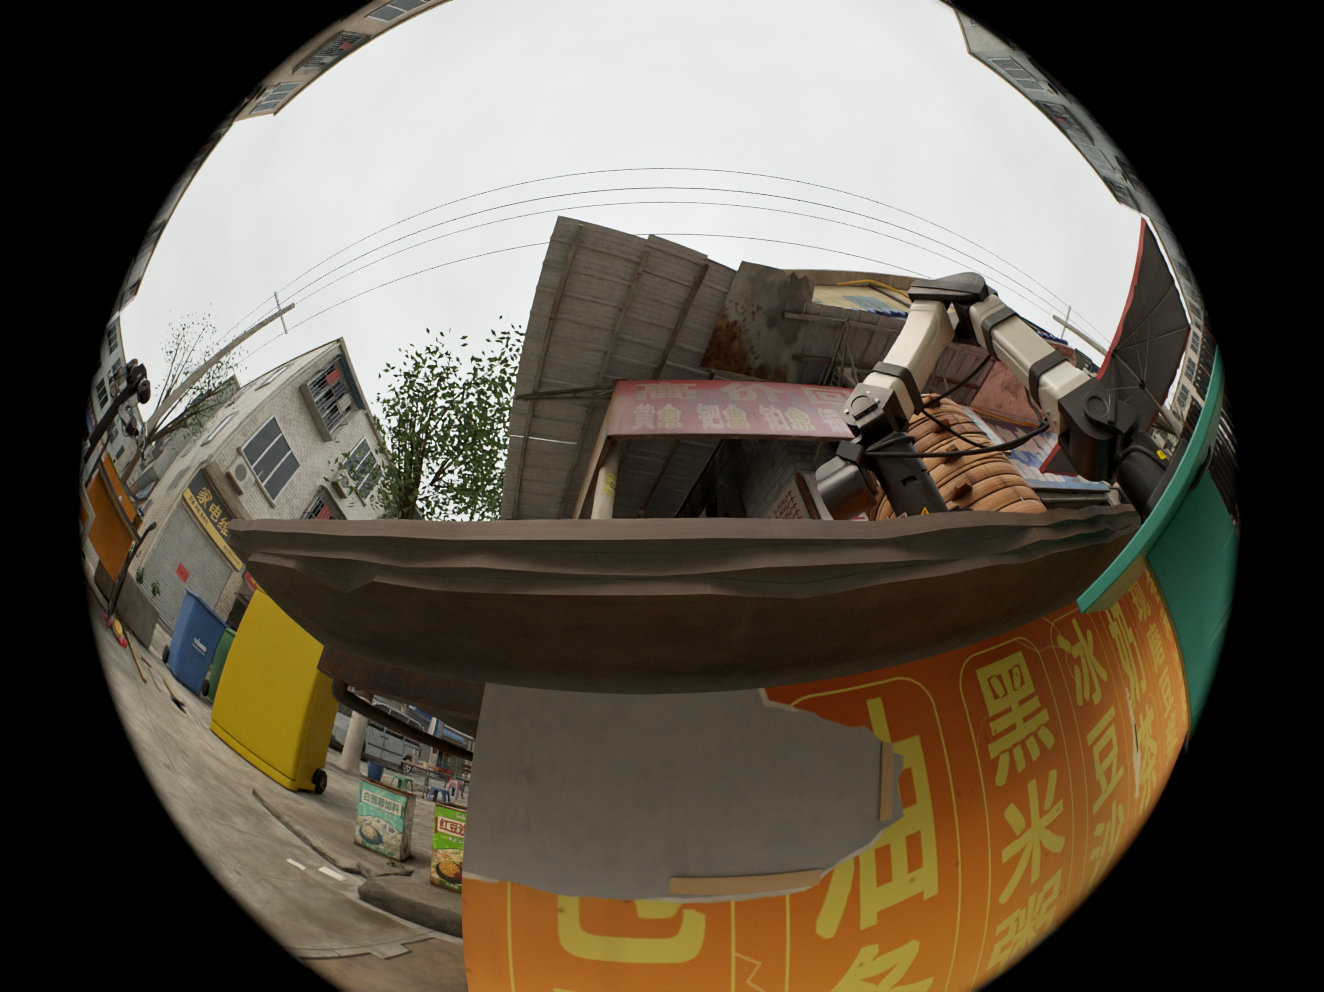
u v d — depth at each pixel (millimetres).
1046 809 105
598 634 190
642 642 197
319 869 288
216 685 1143
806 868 156
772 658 222
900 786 190
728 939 117
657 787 215
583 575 165
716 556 170
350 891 288
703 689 264
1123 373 1403
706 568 166
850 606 177
